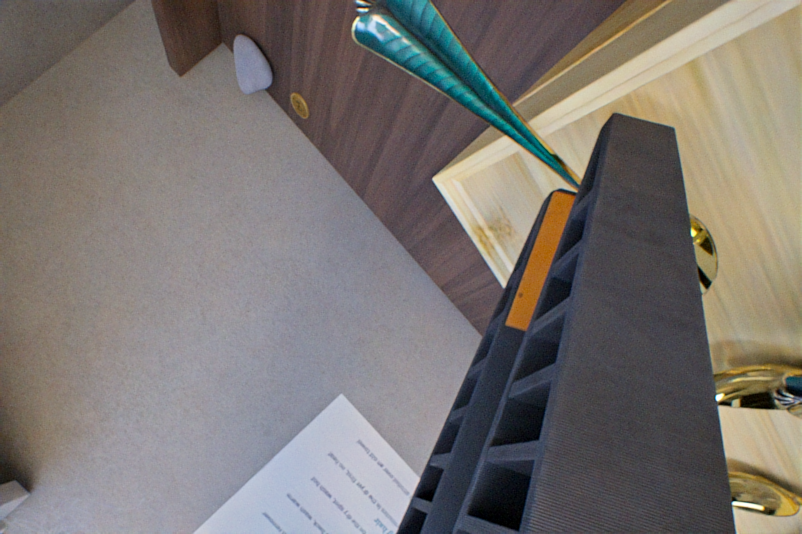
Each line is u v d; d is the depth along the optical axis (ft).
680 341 0.211
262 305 1.597
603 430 0.190
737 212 0.308
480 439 0.334
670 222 0.243
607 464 0.184
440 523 0.325
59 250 1.520
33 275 1.510
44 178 1.515
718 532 0.175
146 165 1.553
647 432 0.191
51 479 1.515
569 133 0.361
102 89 1.537
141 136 1.552
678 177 0.259
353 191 1.635
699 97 0.278
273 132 1.603
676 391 0.200
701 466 0.186
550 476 0.181
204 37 1.477
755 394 0.392
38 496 1.510
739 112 0.268
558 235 0.353
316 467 1.612
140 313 1.549
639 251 0.233
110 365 1.537
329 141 1.491
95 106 1.535
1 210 1.500
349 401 1.631
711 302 0.372
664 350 0.208
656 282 0.225
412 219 1.447
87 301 1.530
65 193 1.523
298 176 1.613
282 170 1.606
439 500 0.328
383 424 1.645
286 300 1.606
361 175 1.492
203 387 1.572
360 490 1.630
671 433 0.191
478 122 0.967
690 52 0.211
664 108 0.297
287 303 1.607
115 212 1.541
